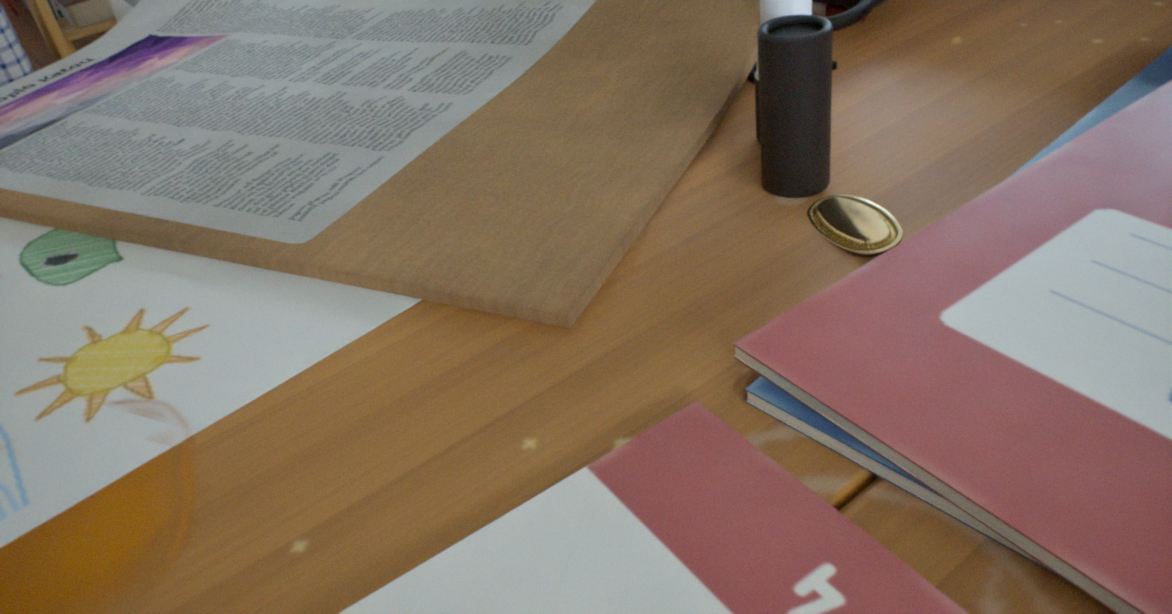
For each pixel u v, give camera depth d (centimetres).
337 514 18.6
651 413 19.8
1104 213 22.4
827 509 16.7
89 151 35.6
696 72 33.2
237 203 30.0
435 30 42.1
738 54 33.3
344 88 37.7
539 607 15.7
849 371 18.9
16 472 20.8
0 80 279.9
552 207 26.9
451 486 18.8
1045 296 20.1
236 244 27.7
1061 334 19.0
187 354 23.9
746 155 29.2
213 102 38.3
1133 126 25.7
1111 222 22.0
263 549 18.0
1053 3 36.6
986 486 16.0
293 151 33.0
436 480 19.0
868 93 31.9
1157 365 17.9
